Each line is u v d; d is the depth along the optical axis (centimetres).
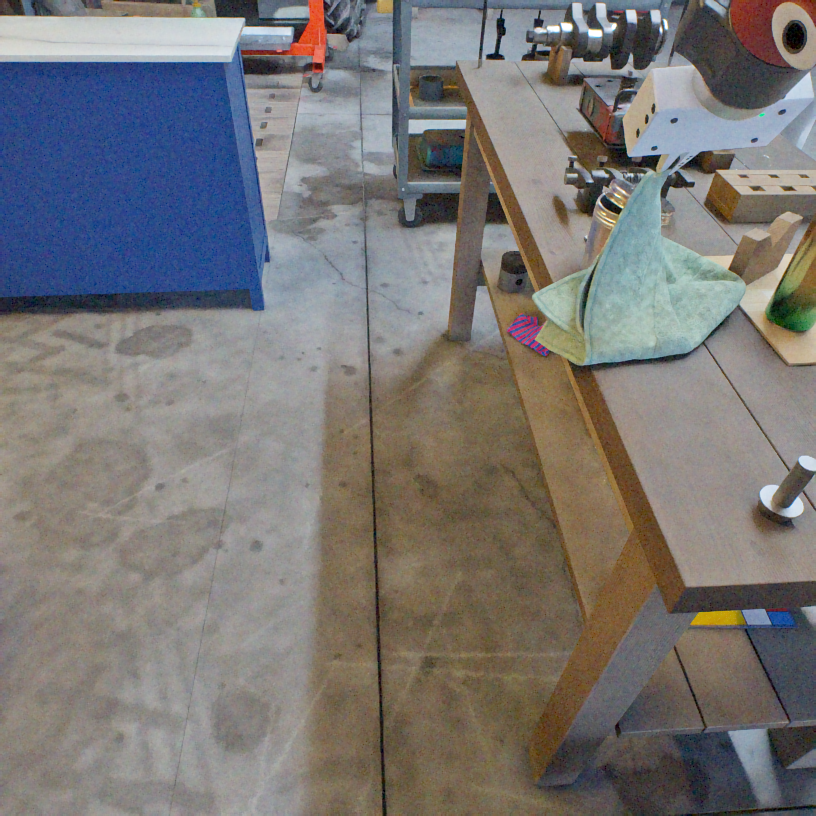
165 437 167.7
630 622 66.5
